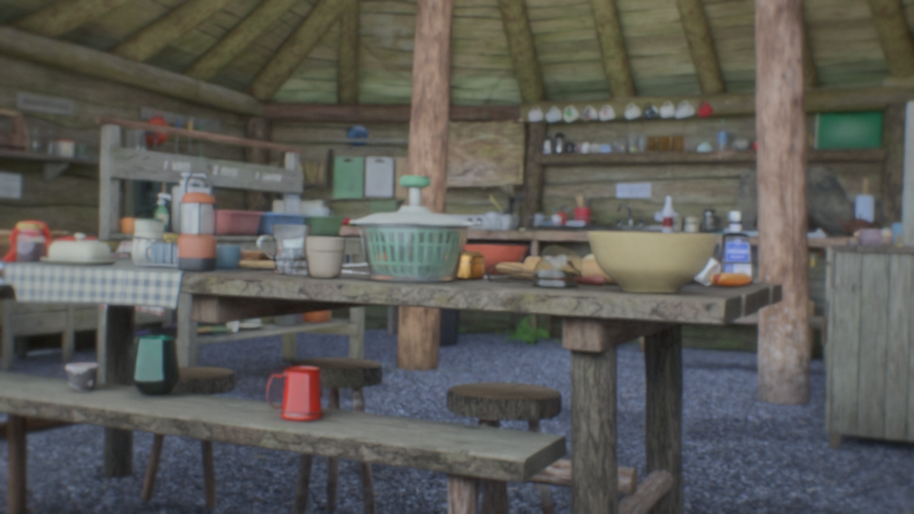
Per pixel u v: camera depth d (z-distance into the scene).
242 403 2.306
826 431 4.011
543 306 1.862
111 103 6.899
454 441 1.938
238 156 8.222
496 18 7.480
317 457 3.636
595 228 7.353
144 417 2.172
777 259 5.106
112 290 2.307
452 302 1.940
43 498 3.015
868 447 4.076
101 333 4.810
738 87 7.609
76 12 6.130
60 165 6.302
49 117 6.404
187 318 4.578
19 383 2.520
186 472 3.383
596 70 7.796
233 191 8.185
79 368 2.397
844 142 7.083
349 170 8.314
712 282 2.207
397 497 3.135
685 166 7.670
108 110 6.877
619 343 1.971
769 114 5.125
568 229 7.440
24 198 6.242
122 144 7.005
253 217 5.058
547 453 1.921
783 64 5.093
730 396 5.307
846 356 3.975
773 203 5.114
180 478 3.300
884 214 6.853
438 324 6.114
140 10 6.648
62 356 6.289
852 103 6.958
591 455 1.893
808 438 4.230
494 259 2.585
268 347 7.046
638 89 7.899
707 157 7.384
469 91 8.276
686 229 7.442
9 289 2.809
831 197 7.162
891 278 3.901
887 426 3.914
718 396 5.288
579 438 1.908
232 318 2.289
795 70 5.098
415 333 6.028
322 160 8.374
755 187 7.400
